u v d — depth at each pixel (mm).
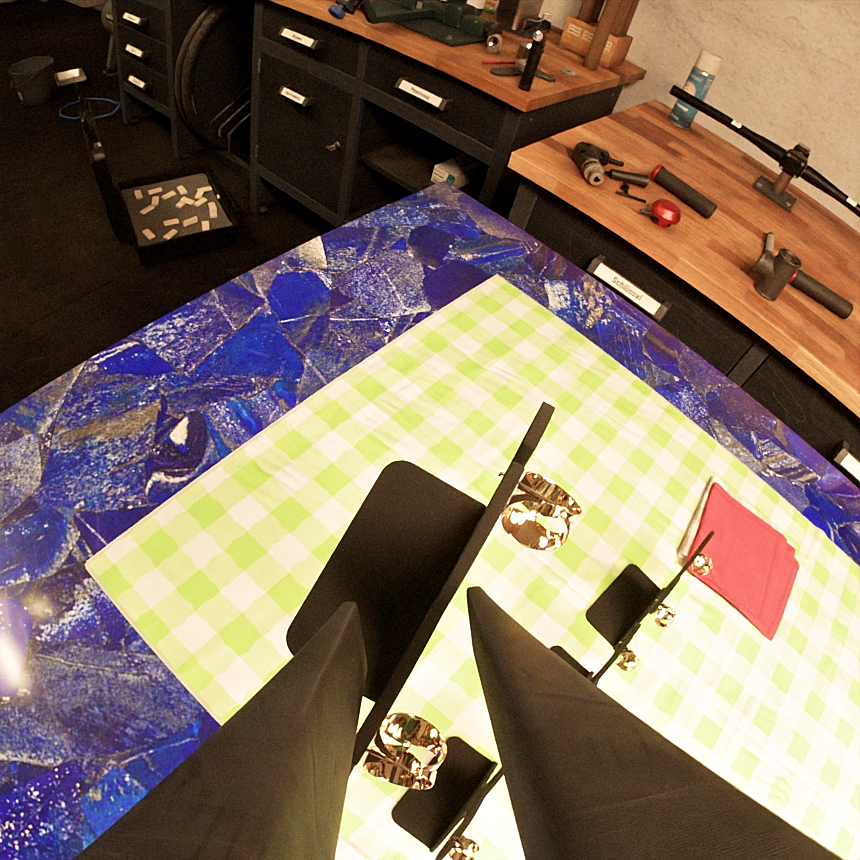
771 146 970
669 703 487
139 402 572
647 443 672
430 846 383
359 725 435
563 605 531
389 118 1553
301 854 54
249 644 456
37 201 1869
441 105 1209
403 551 220
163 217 1818
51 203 1874
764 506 651
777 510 652
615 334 781
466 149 1280
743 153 1207
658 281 899
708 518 606
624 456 653
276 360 639
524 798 57
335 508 547
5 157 2013
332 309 702
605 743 53
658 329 810
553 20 1568
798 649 541
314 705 76
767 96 1289
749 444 710
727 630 543
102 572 463
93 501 499
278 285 710
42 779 353
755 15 1153
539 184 909
